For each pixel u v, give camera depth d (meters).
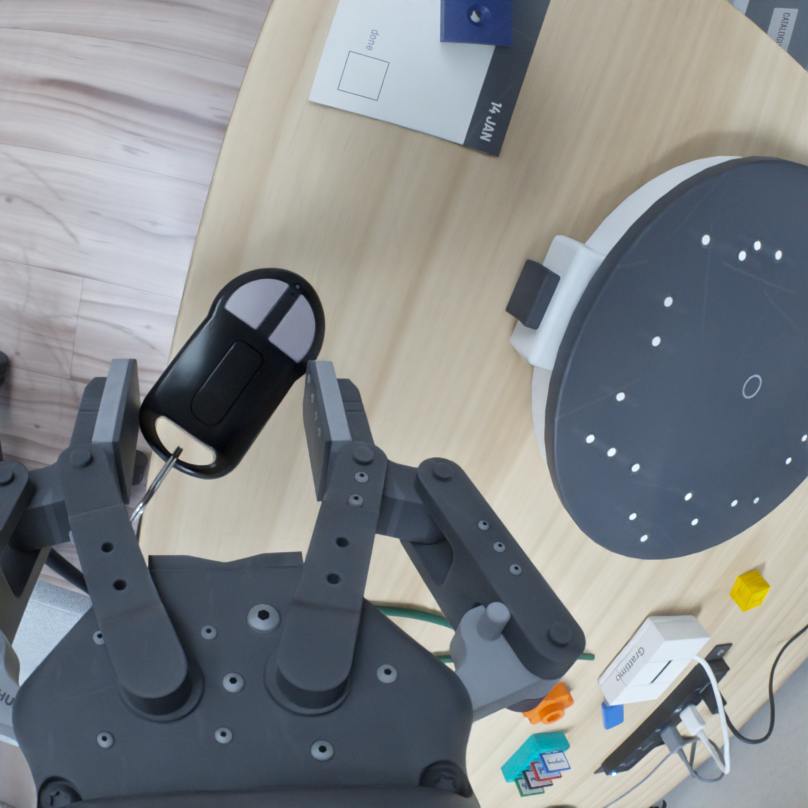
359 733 0.088
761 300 0.214
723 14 0.187
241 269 0.202
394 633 0.105
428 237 0.212
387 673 0.097
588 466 0.232
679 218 0.188
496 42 0.176
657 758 0.531
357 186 0.197
